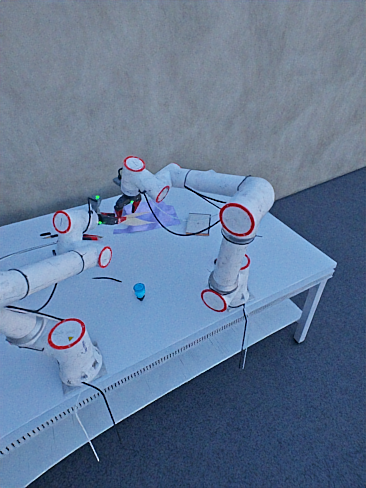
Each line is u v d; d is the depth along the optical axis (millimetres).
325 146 3300
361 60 2875
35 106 1785
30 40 1643
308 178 3467
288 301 2039
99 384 1152
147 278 1538
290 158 3124
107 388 1153
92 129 1996
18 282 767
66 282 1529
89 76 1833
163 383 1644
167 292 1467
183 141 2378
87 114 1934
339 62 2754
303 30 2401
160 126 2216
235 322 1369
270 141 2851
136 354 1232
